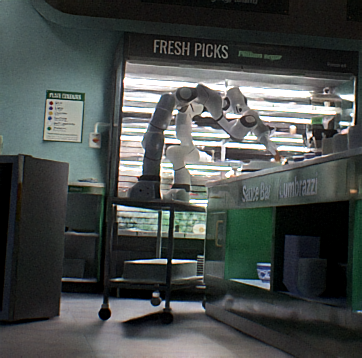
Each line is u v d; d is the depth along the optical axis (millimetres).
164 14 8355
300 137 7875
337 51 7794
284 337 4262
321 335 3758
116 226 7206
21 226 5005
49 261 5208
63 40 8139
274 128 5788
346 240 4561
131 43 7449
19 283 4969
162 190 7966
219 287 5606
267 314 4586
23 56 8047
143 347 4166
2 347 3904
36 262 5106
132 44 7450
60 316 5418
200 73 7979
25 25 8091
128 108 8014
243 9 8485
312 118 5439
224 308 5532
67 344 4131
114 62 8121
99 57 8181
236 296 5257
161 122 5627
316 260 4146
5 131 7919
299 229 4522
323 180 3825
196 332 4911
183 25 8317
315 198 3906
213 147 8113
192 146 6455
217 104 5704
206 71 7868
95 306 6249
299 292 4272
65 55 8122
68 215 7891
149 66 7749
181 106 5781
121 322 5253
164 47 7499
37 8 8074
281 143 8243
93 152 8045
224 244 5564
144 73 8103
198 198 7540
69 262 7483
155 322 5350
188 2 8390
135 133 7993
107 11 8253
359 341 3341
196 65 7568
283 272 4474
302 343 3990
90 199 7949
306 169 4068
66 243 7852
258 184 4876
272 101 8284
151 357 3846
